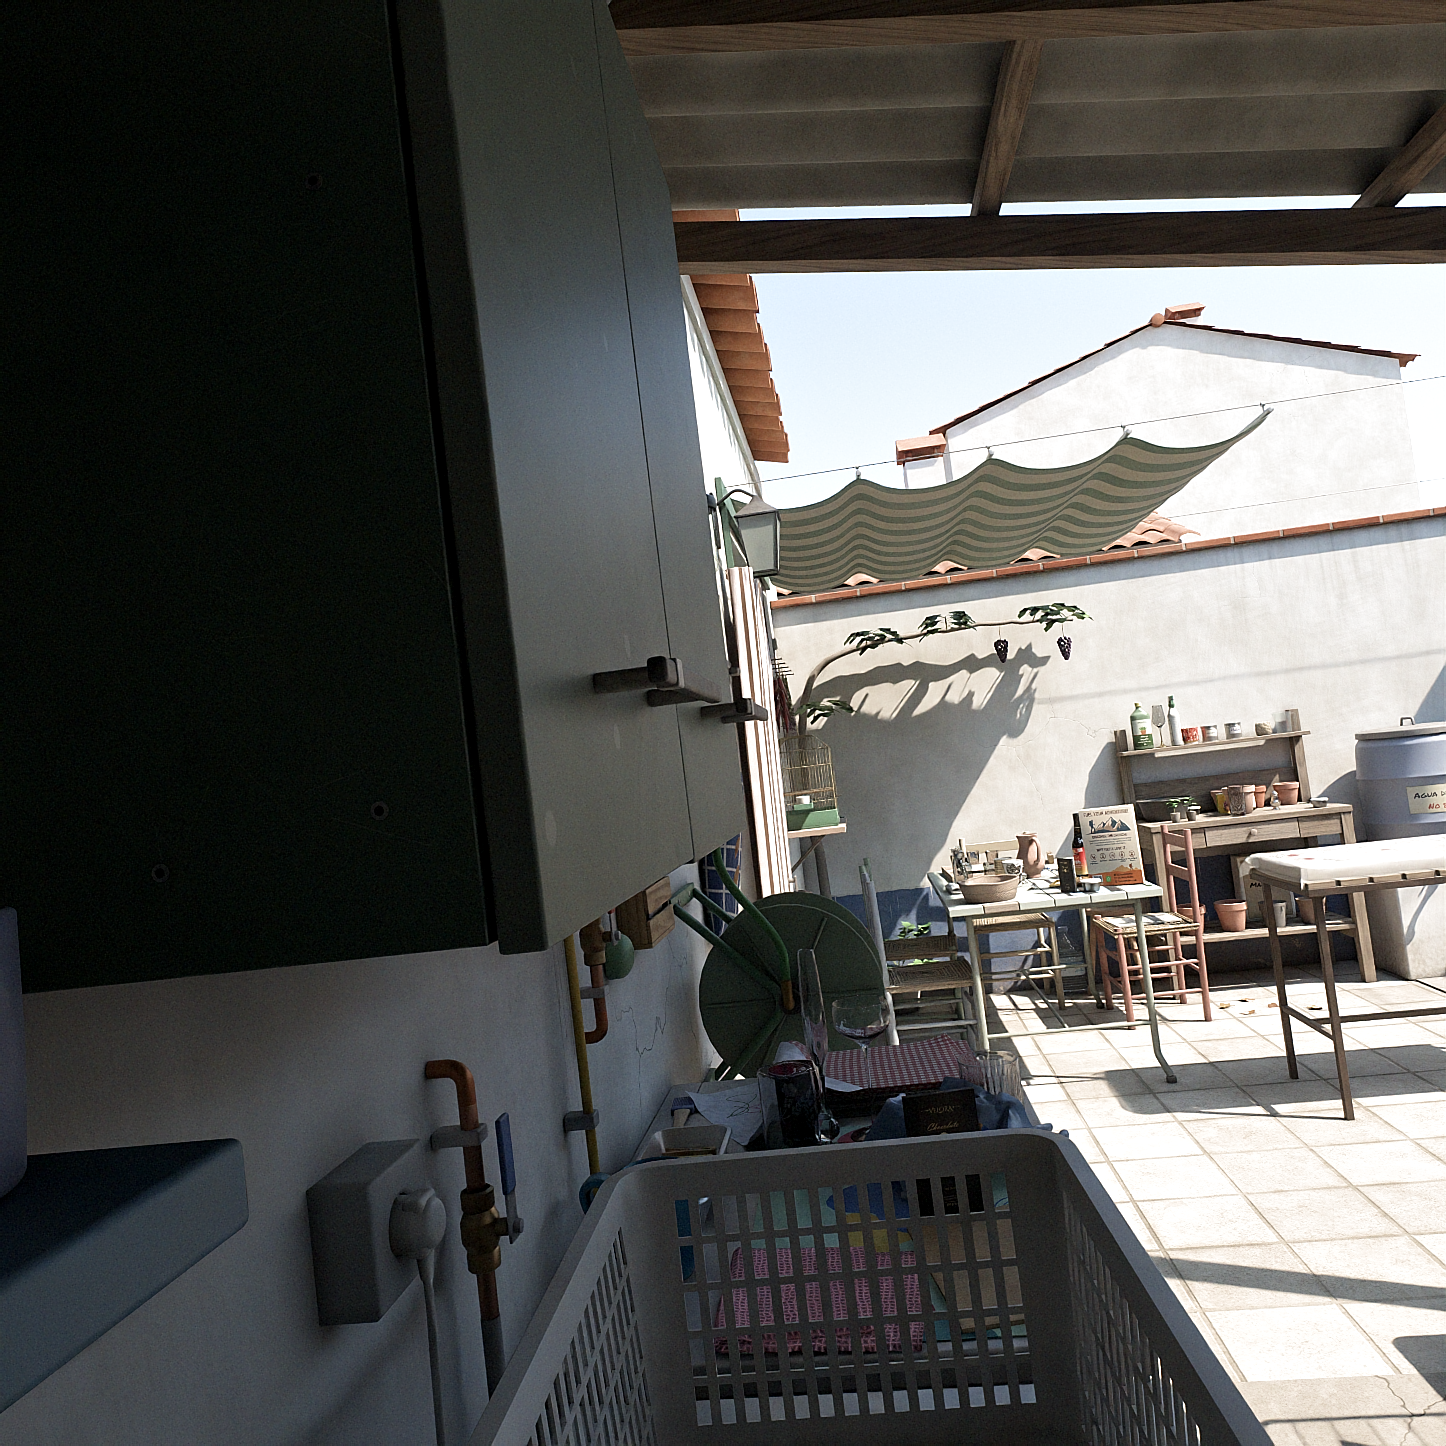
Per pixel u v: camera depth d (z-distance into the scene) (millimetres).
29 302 346
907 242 2235
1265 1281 2525
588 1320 679
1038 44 1703
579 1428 622
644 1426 761
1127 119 2026
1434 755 4984
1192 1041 4447
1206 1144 3369
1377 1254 2585
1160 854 5158
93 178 345
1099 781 5684
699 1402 883
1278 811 5161
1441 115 1880
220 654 333
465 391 328
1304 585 5588
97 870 336
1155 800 5566
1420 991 4772
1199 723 5630
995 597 5786
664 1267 823
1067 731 5714
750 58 1916
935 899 5771
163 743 335
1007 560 5451
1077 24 1505
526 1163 1056
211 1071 589
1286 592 5598
